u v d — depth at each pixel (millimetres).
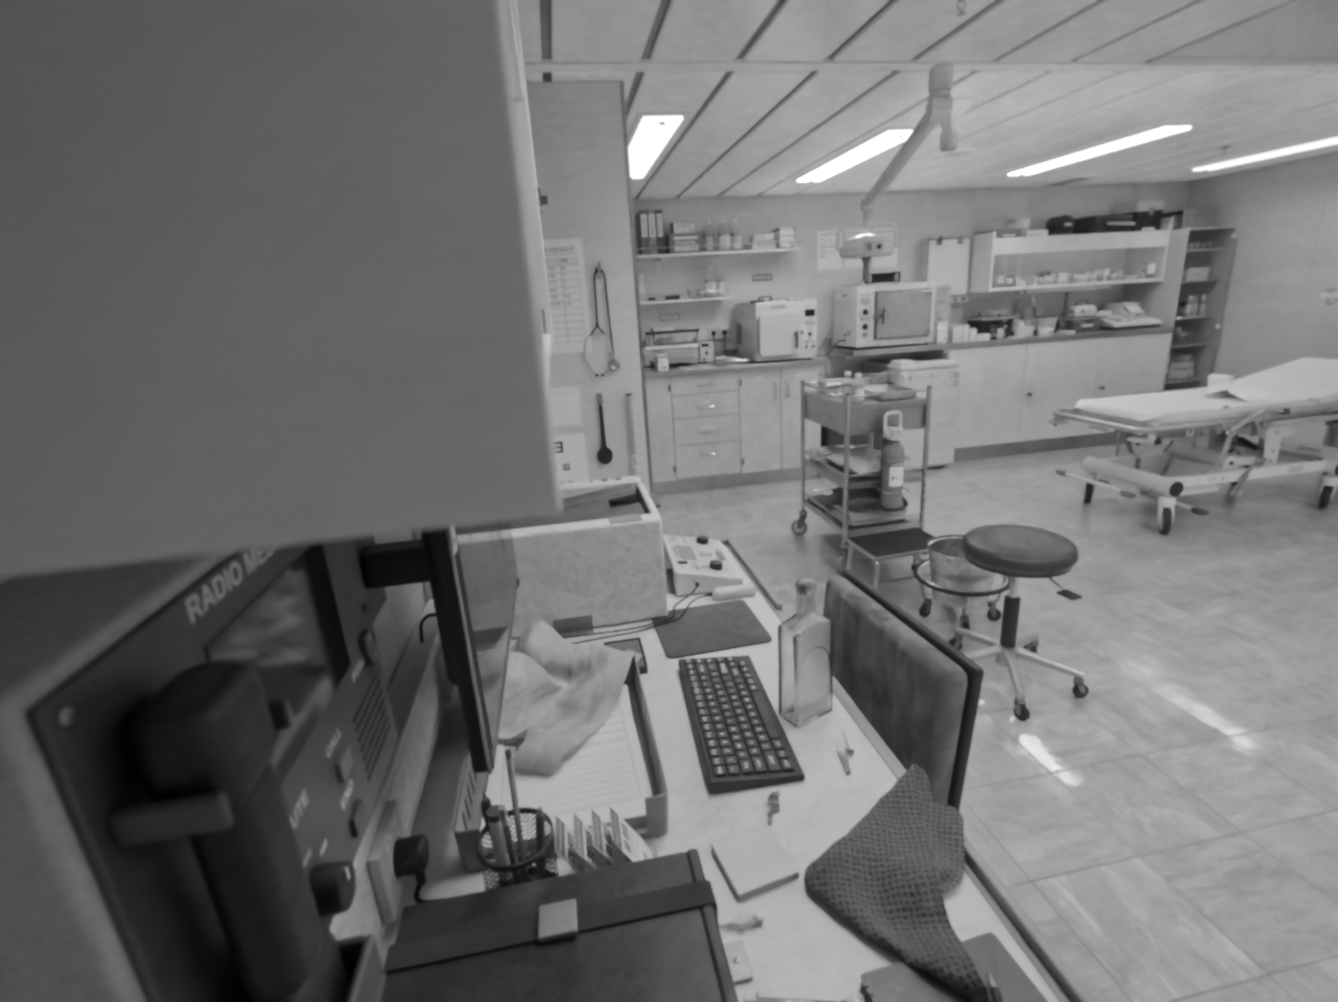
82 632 247
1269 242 4918
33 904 222
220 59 139
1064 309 5570
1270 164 4770
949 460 5013
